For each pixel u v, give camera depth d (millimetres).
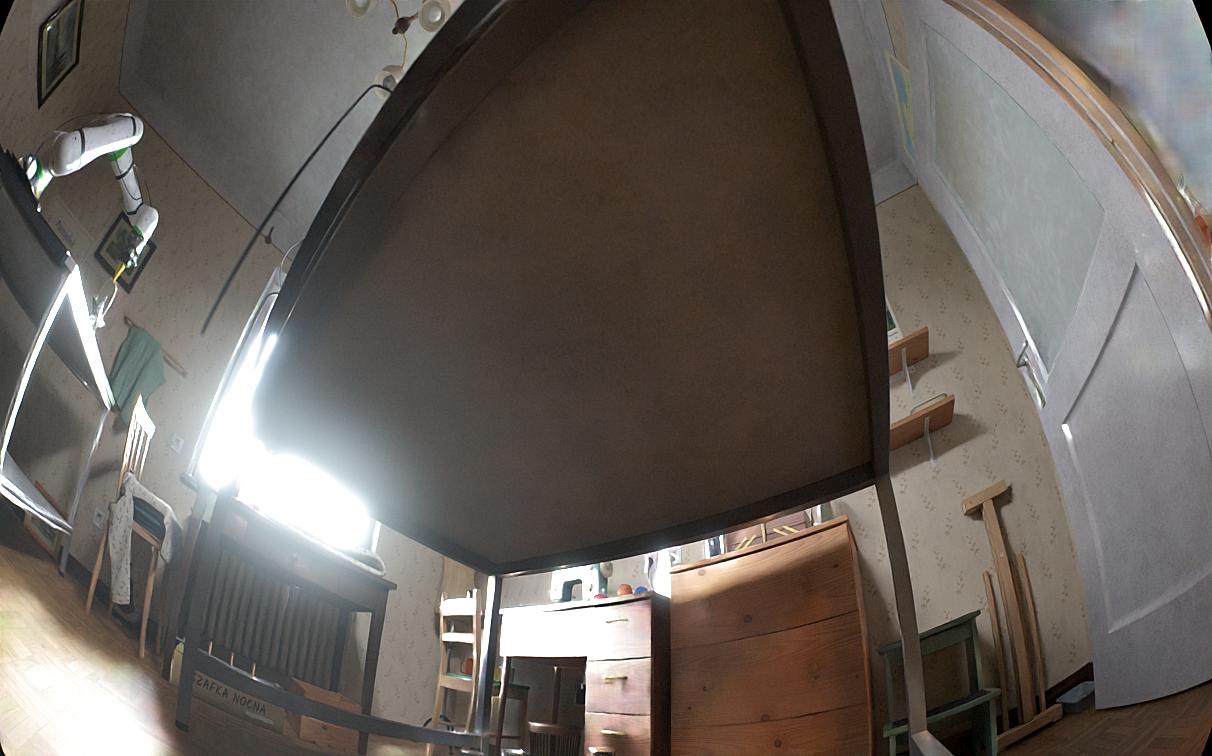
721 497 1216
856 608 1065
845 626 1065
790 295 654
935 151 1244
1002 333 1284
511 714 2271
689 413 908
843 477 1090
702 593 1446
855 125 390
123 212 1212
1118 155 270
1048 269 682
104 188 1056
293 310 637
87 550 794
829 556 1197
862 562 1450
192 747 485
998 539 1015
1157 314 236
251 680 788
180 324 1624
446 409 936
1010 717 738
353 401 933
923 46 992
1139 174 220
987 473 1183
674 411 904
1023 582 900
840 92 367
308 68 1705
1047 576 838
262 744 853
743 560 1398
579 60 418
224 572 1517
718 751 1138
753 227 568
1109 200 336
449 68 417
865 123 1901
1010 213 826
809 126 447
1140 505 313
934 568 1223
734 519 1260
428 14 1273
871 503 1520
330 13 1509
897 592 858
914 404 1530
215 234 1909
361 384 880
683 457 1047
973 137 914
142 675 595
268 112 1834
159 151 1472
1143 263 258
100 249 1053
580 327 734
